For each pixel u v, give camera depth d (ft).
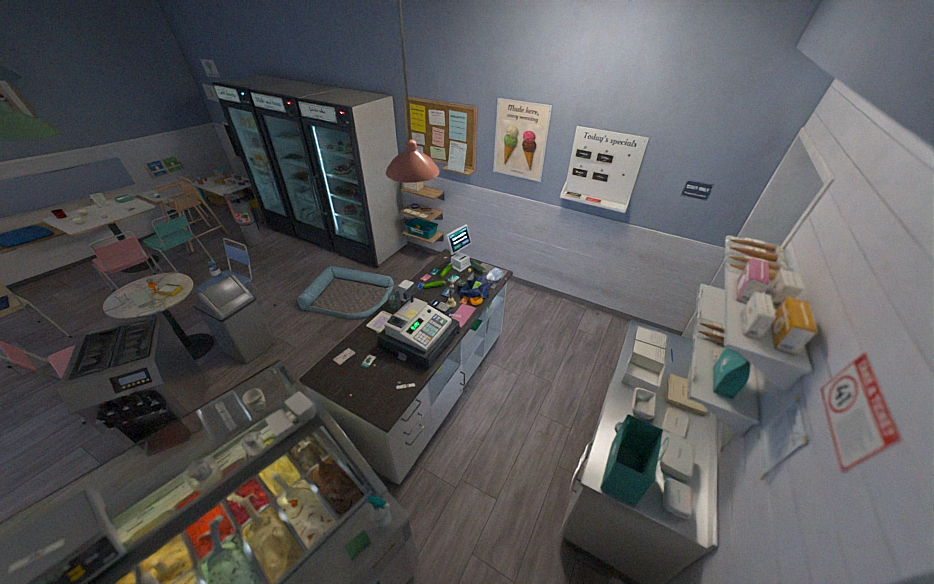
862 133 5.819
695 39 8.561
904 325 3.610
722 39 8.357
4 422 10.122
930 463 2.934
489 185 13.421
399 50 12.189
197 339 12.353
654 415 7.294
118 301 10.315
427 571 7.604
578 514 6.944
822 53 5.931
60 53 14.585
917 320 3.492
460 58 11.372
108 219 13.846
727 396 5.744
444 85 12.112
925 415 3.096
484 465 9.352
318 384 7.621
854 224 5.016
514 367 11.856
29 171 14.785
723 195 10.002
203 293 10.209
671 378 7.869
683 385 7.731
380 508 5.266
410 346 8.053
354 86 13.850
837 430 3.902
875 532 3.162
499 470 9.260
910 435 3.152
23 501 8.649
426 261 16.375
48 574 4.316
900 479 3.107
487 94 11.593
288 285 14.849
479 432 10.064
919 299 3.561
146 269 15.468
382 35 12.186
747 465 5.378
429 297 9.880
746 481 5.259
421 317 8.420
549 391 11.160
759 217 9.744
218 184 18.456
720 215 10.306
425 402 8.347
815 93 8.160
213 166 20.167
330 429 6.056
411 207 15.284
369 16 12.043
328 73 14.096
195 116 18.734
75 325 12.882
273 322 13.185
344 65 13.548
